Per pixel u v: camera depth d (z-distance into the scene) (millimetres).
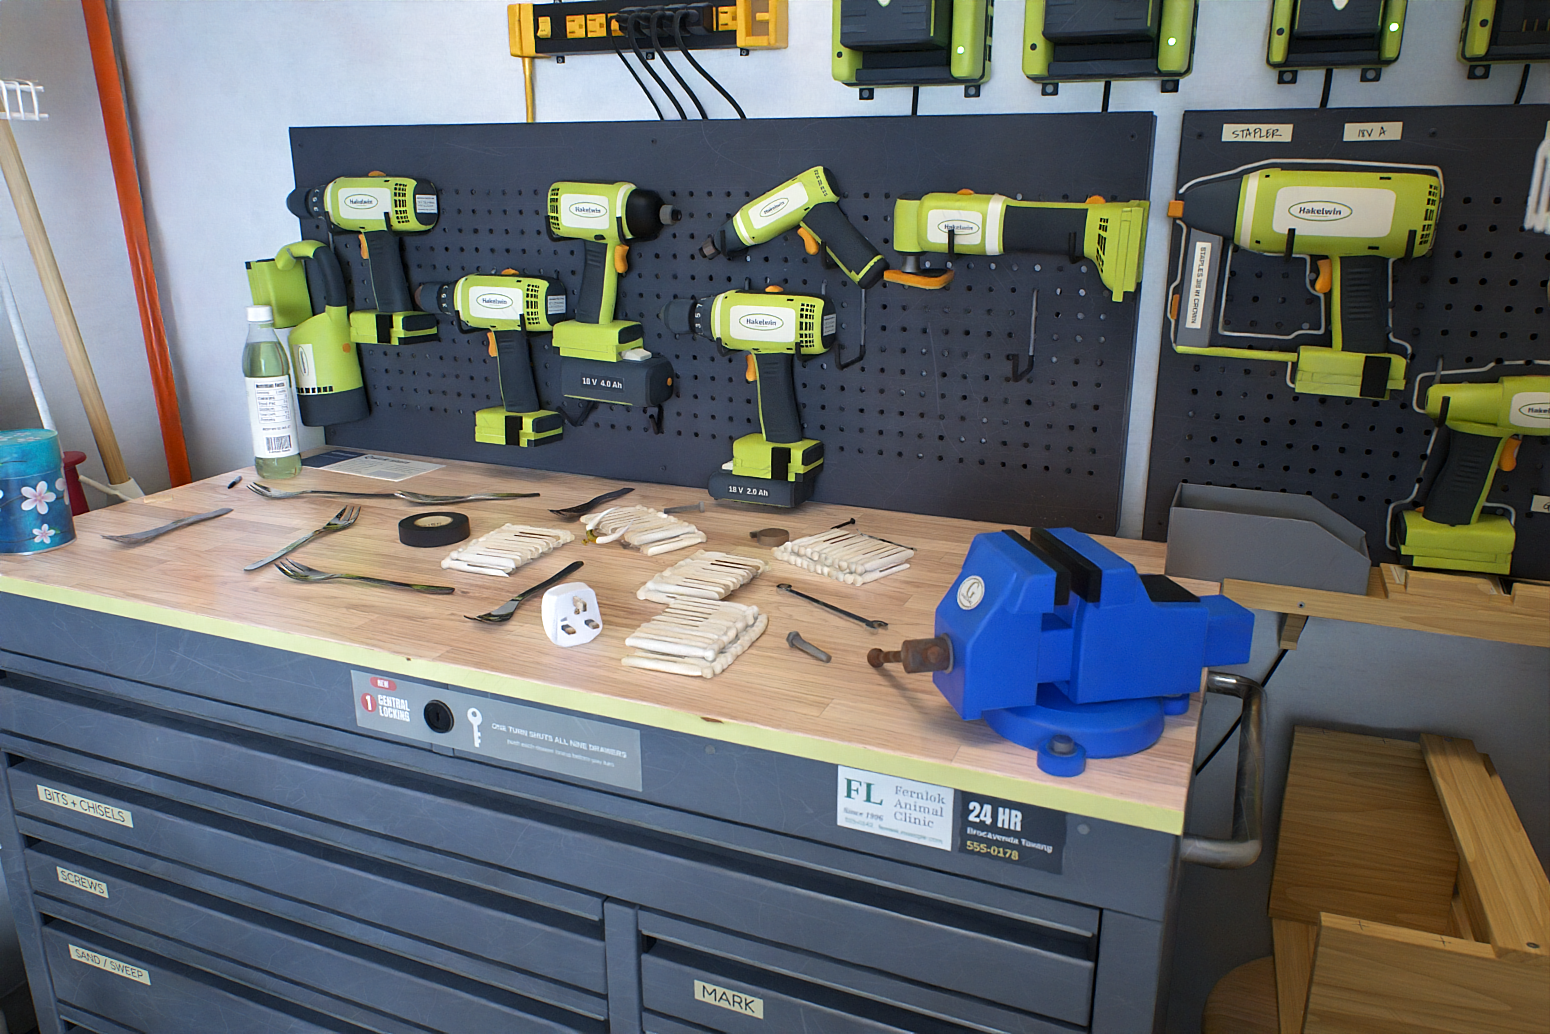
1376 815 1261
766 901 926
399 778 1077
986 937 855
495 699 979
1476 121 1082
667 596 1113
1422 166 1108
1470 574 1161
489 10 1503
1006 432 1341
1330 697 1318
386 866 1123
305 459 1672
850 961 909
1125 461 1331
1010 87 1276
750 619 1034
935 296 1330
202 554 1261
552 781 982
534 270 1534
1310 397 1203
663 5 1367
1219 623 864
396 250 1568
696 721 894
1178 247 1214
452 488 1524
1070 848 804
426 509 1429
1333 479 1215
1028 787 797
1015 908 837
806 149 1343
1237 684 1127
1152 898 790
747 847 918
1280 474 1235
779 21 1326
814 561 1218
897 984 897
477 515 1404
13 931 1778
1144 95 1225
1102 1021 831
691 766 916
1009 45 1265
